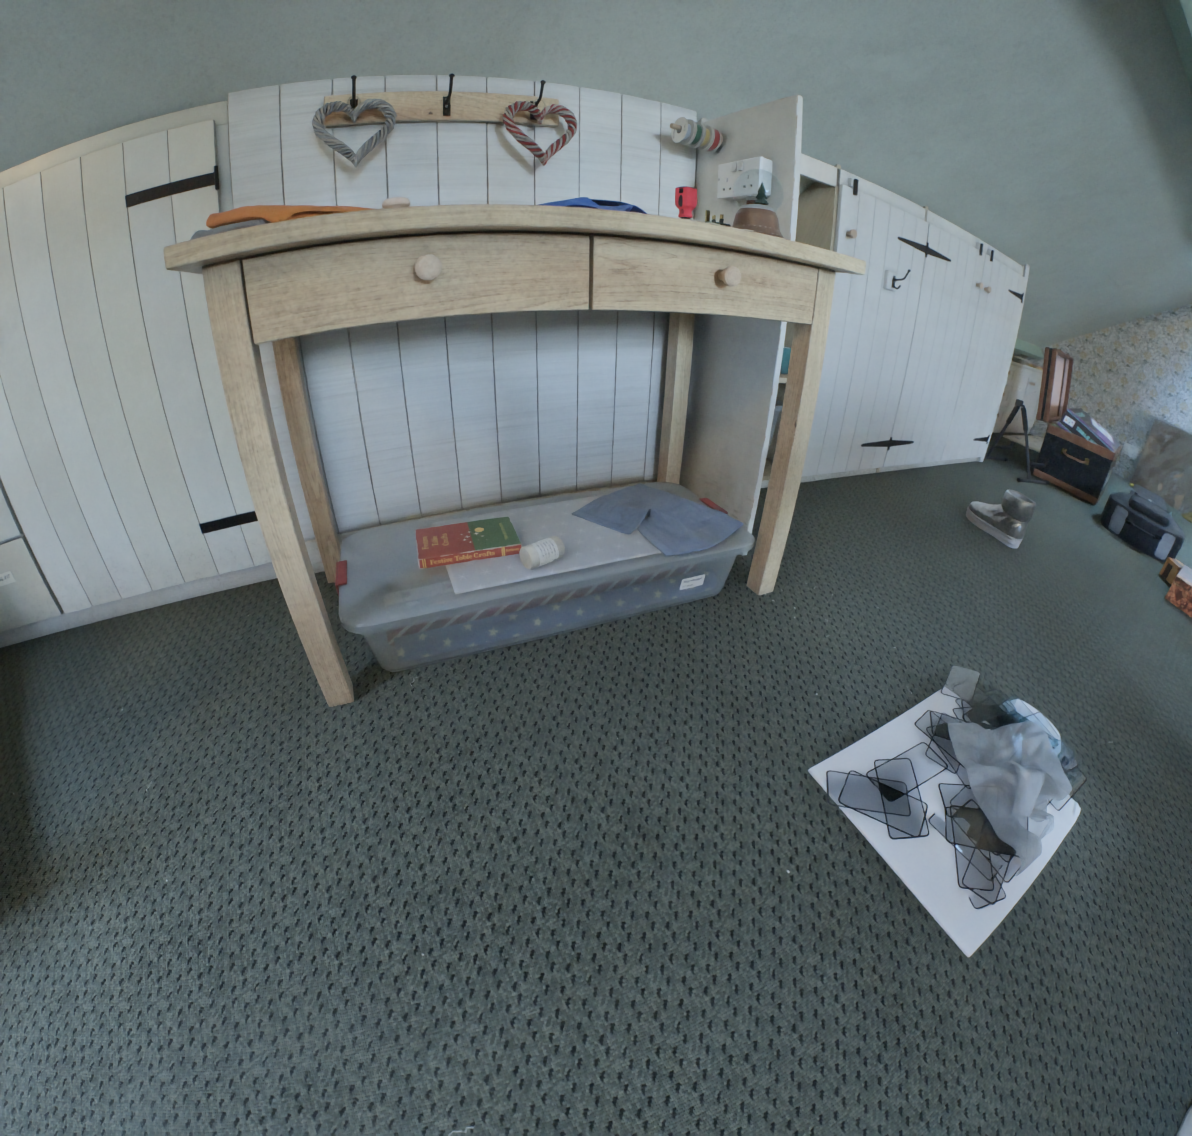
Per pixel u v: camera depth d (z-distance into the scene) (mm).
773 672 900
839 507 1555
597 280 606
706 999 439
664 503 1156
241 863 554
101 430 783
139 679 838
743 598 1105
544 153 786
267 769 696
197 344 799
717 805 668
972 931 439
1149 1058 193
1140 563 1311
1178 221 837
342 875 563
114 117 453
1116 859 457
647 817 656
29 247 505
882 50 601
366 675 890
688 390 1245
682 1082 360
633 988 457
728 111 878
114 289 653
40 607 880
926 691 835
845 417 1613
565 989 457
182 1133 238
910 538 1381
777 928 505
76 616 959
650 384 1281
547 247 558
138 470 868
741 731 784
